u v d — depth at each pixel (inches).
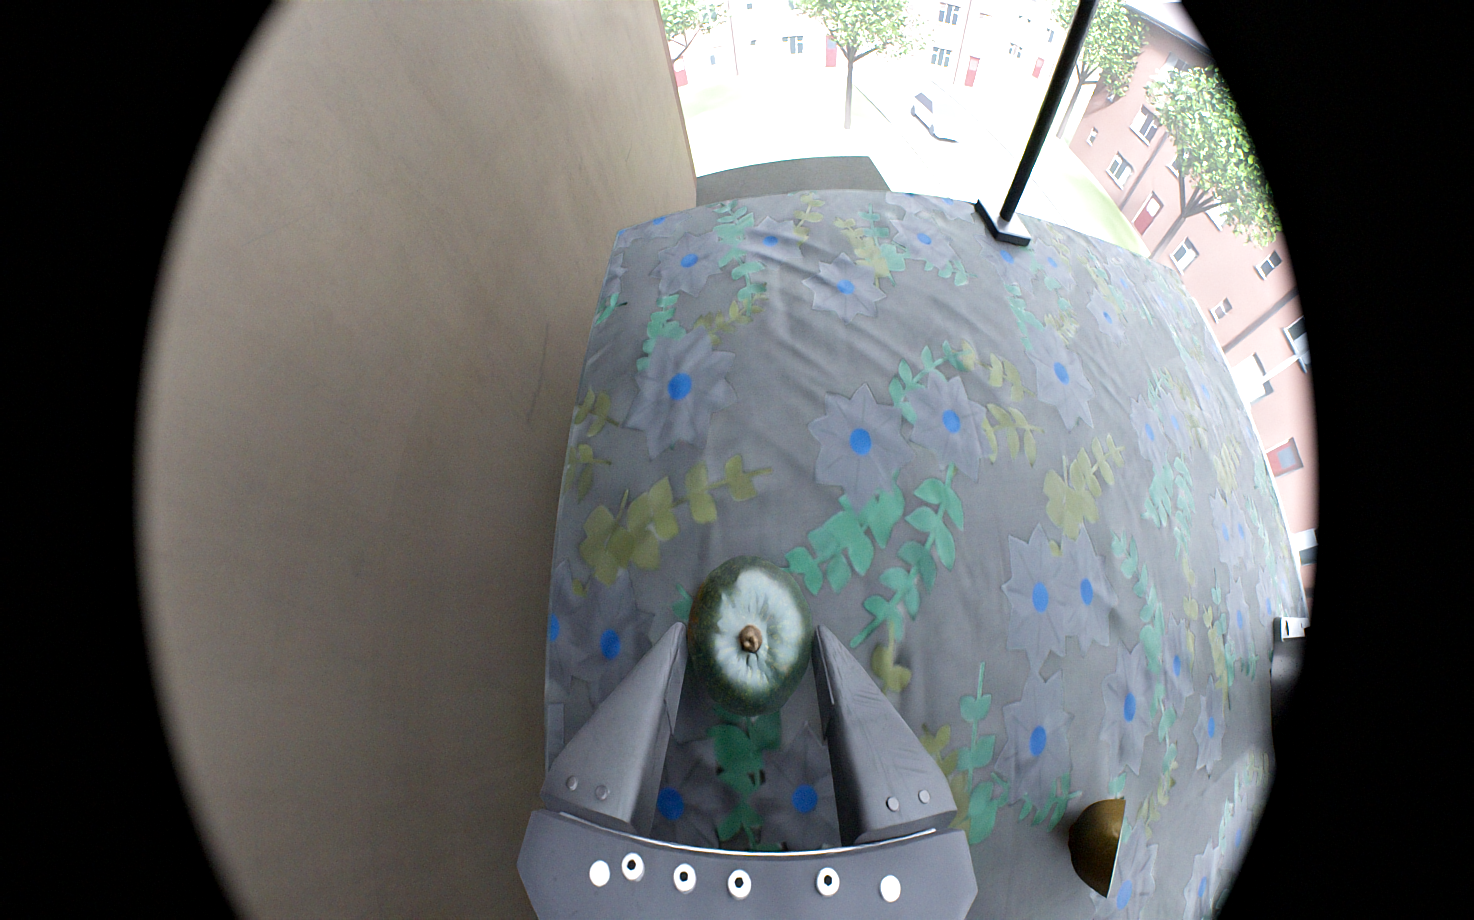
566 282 16.42
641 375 10.33
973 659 6.11
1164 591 4.45
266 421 2.58
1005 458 7.25
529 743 10.63
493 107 8.56
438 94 5.70
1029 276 8.80
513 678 10.59
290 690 2.60
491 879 6.57
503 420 11.57
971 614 6.43
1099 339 7.36
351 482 4.93
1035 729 5.07
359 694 4.36
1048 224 9.49
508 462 11.82
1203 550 3.97
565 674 7.94
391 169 4.88
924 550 7.15
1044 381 7.54
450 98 6.27
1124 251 8.17
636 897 2.11
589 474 9.61
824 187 64.40
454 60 5.82
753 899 2.13
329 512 4.24
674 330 10.64
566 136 14.88
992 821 4.72
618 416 10.02
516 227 11.62
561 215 15.38
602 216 20.84
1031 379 7.67
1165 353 6.22
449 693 7.41
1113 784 3.66
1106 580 5.39
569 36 13.06
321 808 2.50
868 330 9.25
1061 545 6.14
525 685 11.20
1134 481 5.72
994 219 9.41
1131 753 3.67
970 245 9.70
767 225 11.58
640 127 29.24
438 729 6.63
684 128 60.04
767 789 6.30
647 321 11.05
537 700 11.74
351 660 4.35
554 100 12.98
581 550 8.93
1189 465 4.87
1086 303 7.91
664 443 9.38
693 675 7.41
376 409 5.73
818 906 2.00
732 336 10.08
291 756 2.23
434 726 6.51
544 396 14.56
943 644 6.41
